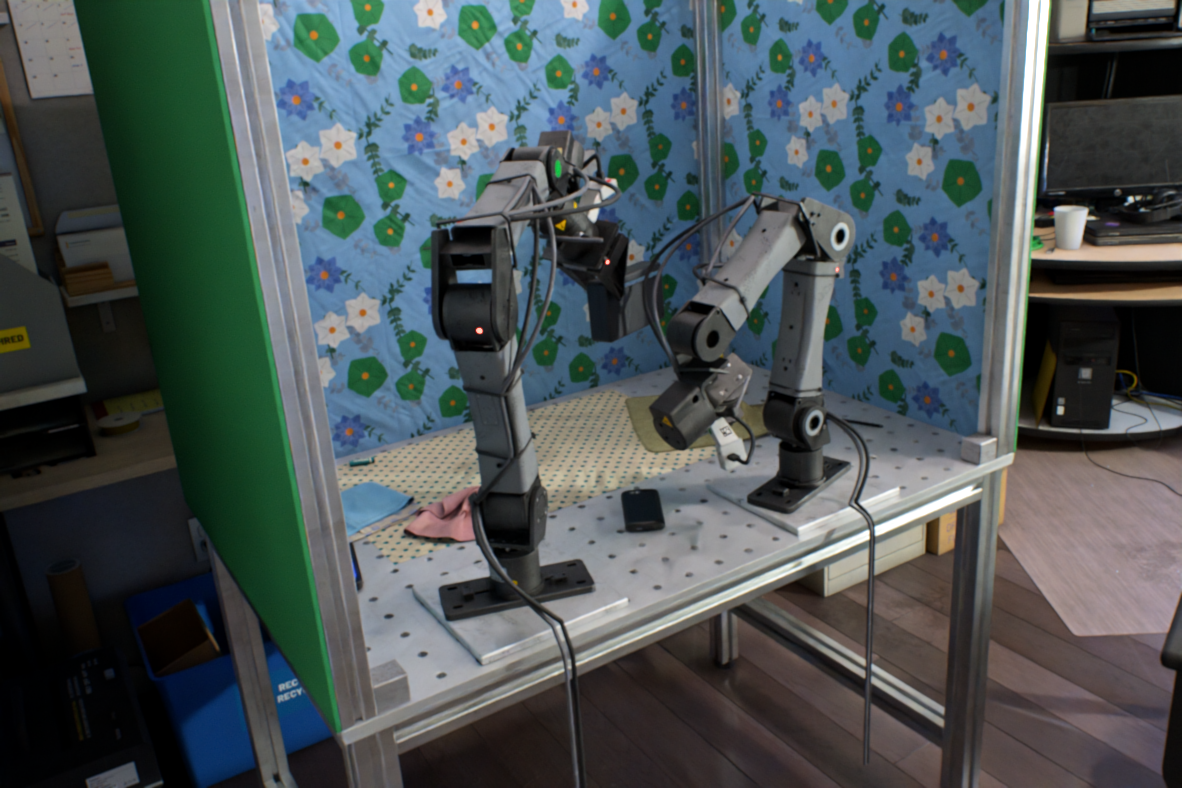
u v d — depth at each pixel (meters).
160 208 1.195
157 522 2.364
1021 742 2.072
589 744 2.155
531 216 1.098
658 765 2.080
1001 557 2.769
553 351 1.955
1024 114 1.407
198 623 2.291
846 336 1.848
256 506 1.130
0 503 1.747
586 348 1.995
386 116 1.663
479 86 1.738
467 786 2.059
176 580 2.422
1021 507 3.031
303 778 2.116
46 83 2.022
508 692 1.180
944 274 1.630
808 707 2.222
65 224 2.096
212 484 1.358
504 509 1.222
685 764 2.077
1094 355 3.179
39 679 1.806
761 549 1.361
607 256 1.395
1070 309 3.326
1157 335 3.498
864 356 1.822
